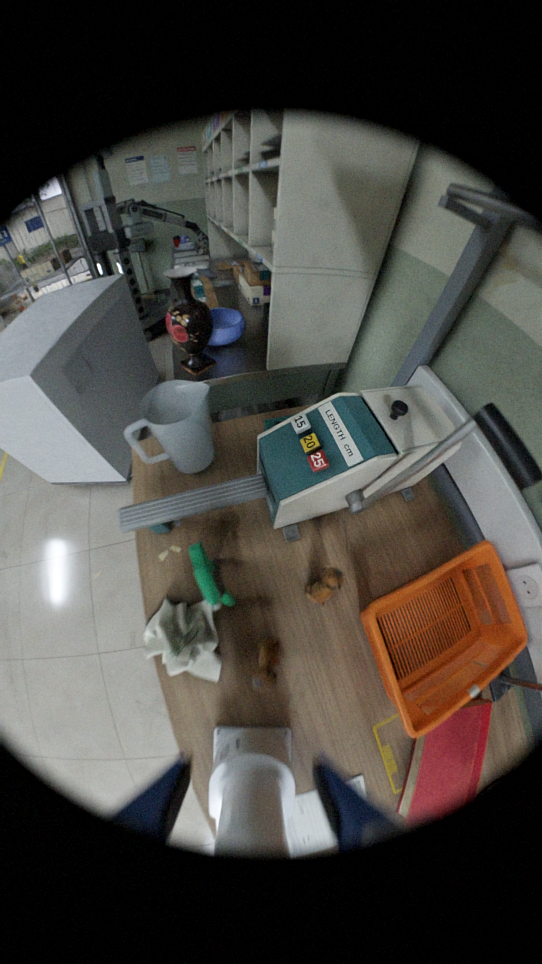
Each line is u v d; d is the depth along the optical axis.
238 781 0.182
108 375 1.010
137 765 0.685
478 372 0.365
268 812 0.135
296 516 0.408
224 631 0.358
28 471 1.367
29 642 0.880
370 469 0.306
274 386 0.817
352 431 0.312
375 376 0.682
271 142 0.252
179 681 0.313
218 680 0.320
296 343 0.653
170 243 2.115
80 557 1.150
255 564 0.414
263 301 0.933
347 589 0.402
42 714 0.708
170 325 0.540
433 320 0.378
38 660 0.846
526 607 0.300
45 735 0.654
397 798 0.215
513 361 0.289
